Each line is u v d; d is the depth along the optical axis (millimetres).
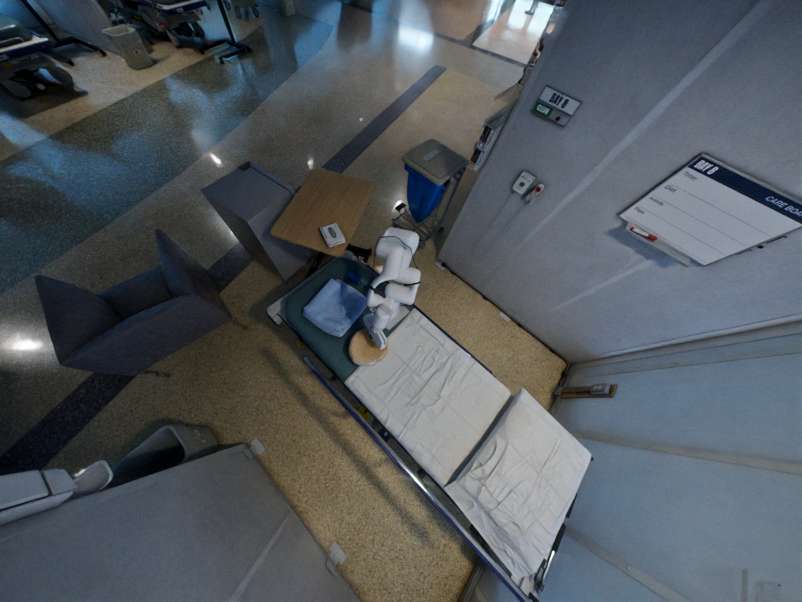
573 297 1779
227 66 3998
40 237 2232
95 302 1440
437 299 2406
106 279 2121
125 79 3511
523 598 802
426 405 1263
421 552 1538
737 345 1210
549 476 1056
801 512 734
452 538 1586
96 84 3380
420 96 4269
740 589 726
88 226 2341
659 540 942
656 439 1206
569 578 1090
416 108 4063
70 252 2198
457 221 2084
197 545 891
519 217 1669
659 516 992
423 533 1582
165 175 2752
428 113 4032
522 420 1167
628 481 1175
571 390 1938
